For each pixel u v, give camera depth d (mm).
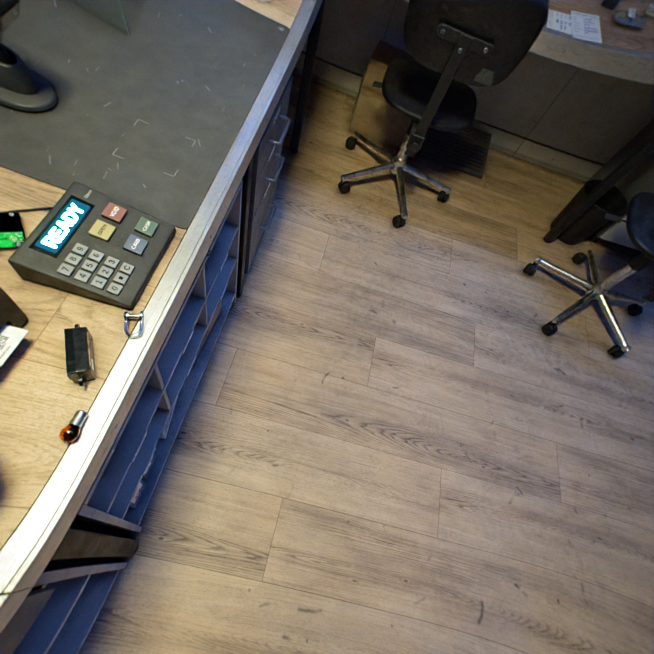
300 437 1492
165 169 842
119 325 672
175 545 1252
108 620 1149
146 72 954
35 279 659
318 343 1690
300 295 1778
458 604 1374
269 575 1276
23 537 525
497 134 2563
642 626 1505
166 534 1259
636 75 1634
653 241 1661
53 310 658
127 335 659
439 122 1732
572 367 1969
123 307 681
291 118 2298
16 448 563
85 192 719
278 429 1485
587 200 2085
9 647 629
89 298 681
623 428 1875
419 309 1906
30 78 811
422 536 1442
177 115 920
